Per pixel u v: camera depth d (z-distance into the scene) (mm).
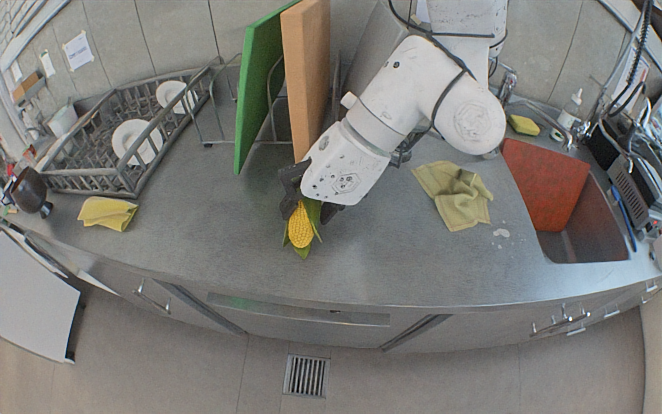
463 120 209
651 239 345
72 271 1040
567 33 403
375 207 462
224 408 883
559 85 566
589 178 569
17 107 602
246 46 280
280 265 394
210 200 475
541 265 375
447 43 251
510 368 933
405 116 254
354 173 323
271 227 437
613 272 337
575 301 384
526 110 671
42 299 723
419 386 951
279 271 388
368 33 481
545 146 616
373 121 265
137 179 502
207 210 460
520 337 751
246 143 474
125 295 818
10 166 1100
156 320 1117
